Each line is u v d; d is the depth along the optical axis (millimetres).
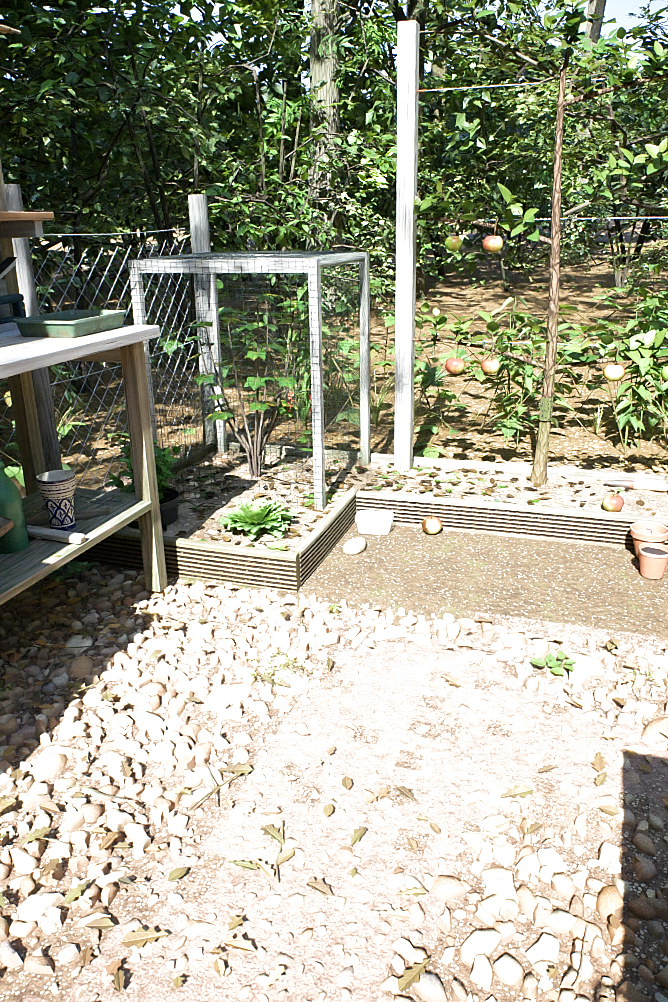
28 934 1127
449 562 2305
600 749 1481
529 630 1937
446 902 1169
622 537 2369
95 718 1604
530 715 1588
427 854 1243
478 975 1042
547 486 2698
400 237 2629
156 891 1184
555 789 1380
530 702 1623
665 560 2139
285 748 1503
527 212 2415
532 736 1523
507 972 1043
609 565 2264
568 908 1157
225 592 2154
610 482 2675
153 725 1581
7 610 2098
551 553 2352
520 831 1303
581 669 1741
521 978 1046
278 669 1798
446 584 2166
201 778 1434
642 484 2637
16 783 1438
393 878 1190
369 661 1796
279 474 2906
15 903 1183
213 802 1373
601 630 1910
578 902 1143
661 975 1034
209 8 5460
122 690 1720
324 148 7630
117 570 2315
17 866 1238
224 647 1883
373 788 1392
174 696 1693
